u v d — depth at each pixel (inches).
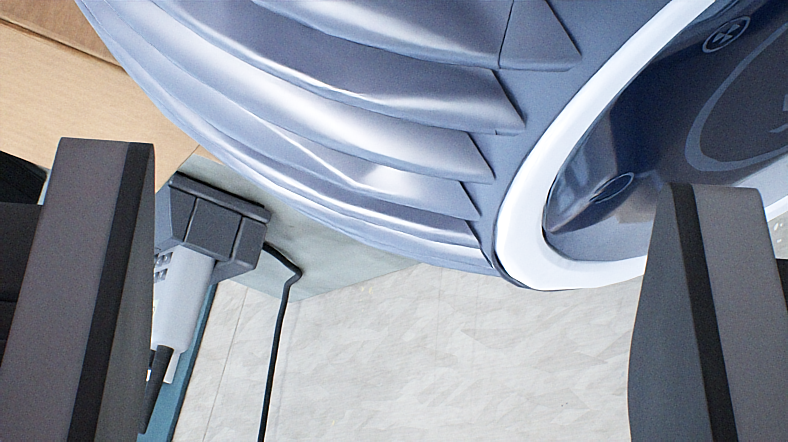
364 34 12.14
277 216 65.30
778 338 5.42
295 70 12.63
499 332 59.74
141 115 39.70
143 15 13.45
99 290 5.35
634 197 14.10
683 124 13.35
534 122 12.31
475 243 13.71
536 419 55.84
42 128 40.61
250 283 74.19
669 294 5.85
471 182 12.89
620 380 52.61
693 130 13.55
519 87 12.33
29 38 37.97
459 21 12.06
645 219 14.66
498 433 57.51
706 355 5.34
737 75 13.10
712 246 5.73
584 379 54.29
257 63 12.72
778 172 15.40
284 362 74.24
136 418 6.10
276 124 13.19
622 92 12.29
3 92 39.68
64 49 38.17
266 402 71.45
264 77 13.19
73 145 5.87
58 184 5.71
